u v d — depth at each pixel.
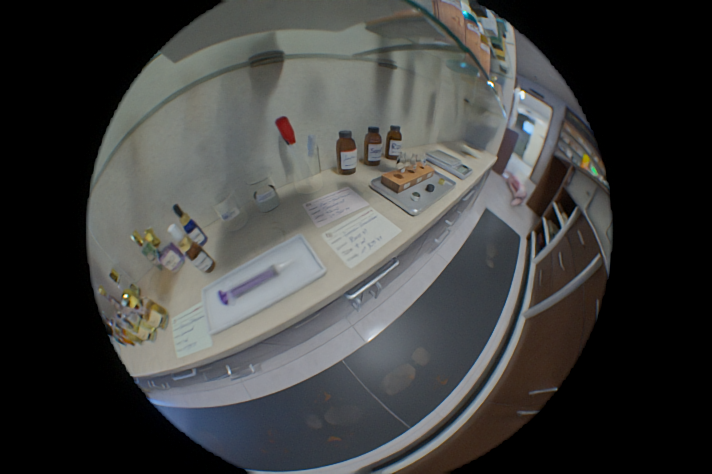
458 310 0.558
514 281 0.590
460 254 0.766
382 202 0.283
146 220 0.129
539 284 0.376
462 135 0.733
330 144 0.338
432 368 0.403
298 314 0.159
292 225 0.249
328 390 0.375
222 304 0.150
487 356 0.366
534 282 0.436
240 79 0.131
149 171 0.100
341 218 0.257
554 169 0.573
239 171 0.247
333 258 0.206
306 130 0.281
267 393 0.332
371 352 0.484
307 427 0.238
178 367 0.063
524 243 0.771
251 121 0.201
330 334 0.542
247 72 0.129
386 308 0.611
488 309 0.524
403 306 0.611
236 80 0.128
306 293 0.173
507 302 0.519
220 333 0.125
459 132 0.684
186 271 0.179
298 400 0.331
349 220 0.252
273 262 0.198
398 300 0.632
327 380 0.405
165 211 0.164
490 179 1.485
